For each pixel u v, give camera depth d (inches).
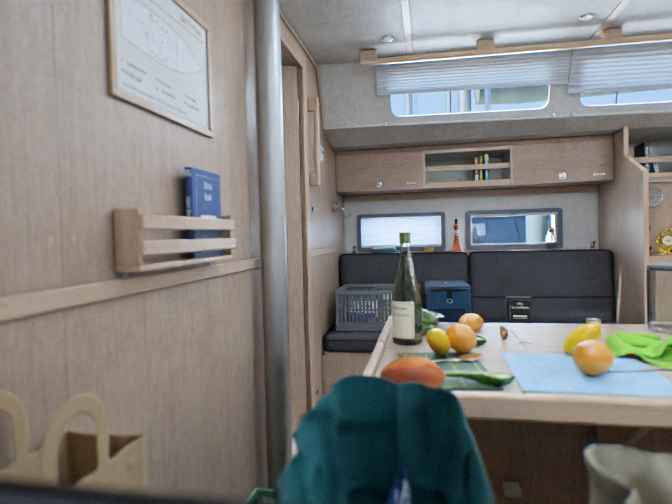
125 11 37.94
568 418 30.39
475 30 88.47
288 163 91.30
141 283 38.96
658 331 51.81
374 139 114.18
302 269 98.48
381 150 121.68
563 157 112.74
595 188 120.96
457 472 26.54
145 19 40.64
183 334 46.07
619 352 41.65
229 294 56.82
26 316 28.23
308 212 93.01
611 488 17.65
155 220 37.15
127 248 35.87
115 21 36.29
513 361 41.34
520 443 46.83
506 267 116.08
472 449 22.42
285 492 19.10
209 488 50.70
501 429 47.15
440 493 28.04
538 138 114.32
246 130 63.31
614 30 88.59
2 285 26.69
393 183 120.84
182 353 45.81
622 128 105.54
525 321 99.39
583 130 106.97
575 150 112.18
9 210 27.24
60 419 22.53
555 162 113.12
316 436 24.64
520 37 92.24
